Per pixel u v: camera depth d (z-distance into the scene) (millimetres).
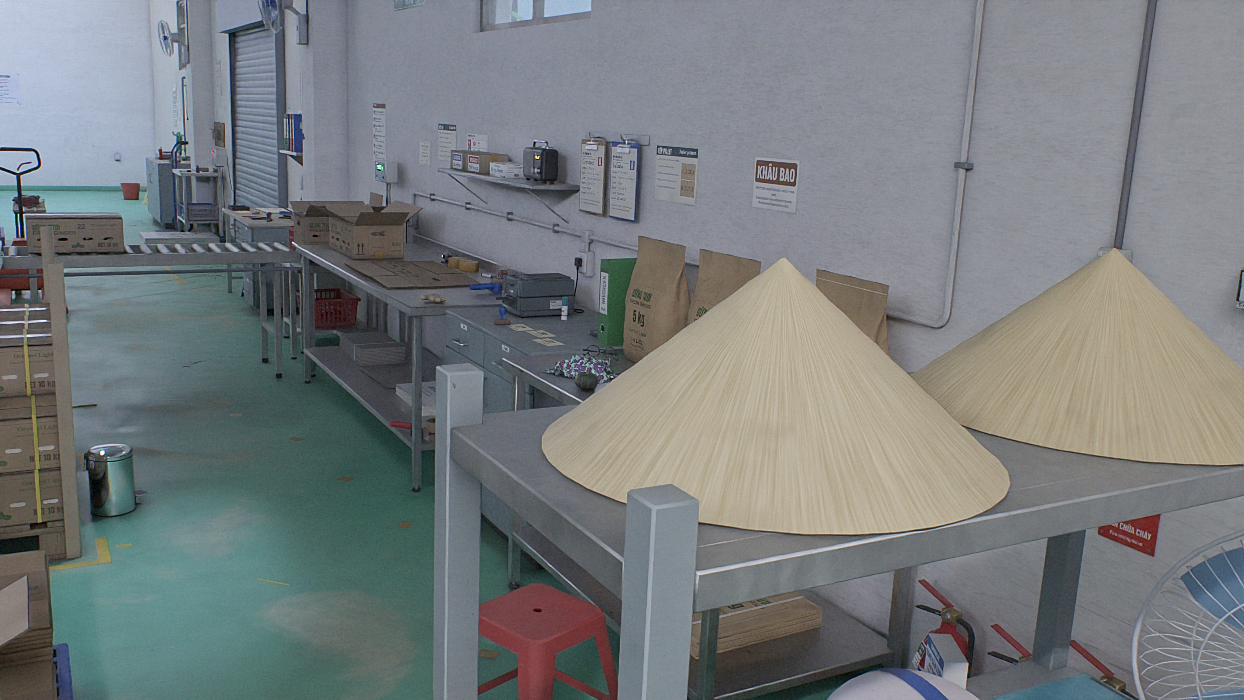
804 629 3192
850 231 3278
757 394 833
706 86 3911
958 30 2856
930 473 818
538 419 1018
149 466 5020
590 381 3336
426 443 4826
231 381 6608
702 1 3899
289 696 3125
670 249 3625
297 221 6875
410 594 3817
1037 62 2642
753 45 3648
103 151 19224
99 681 3160
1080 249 2568
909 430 841
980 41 2793
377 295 5038
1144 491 902
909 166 3044
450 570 1013
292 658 3340
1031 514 838
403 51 6906
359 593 3807
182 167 14076
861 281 2949
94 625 3492
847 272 3302
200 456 5193
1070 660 2667
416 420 4768
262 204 10926
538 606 2762
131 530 4270
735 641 3057
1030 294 2704
